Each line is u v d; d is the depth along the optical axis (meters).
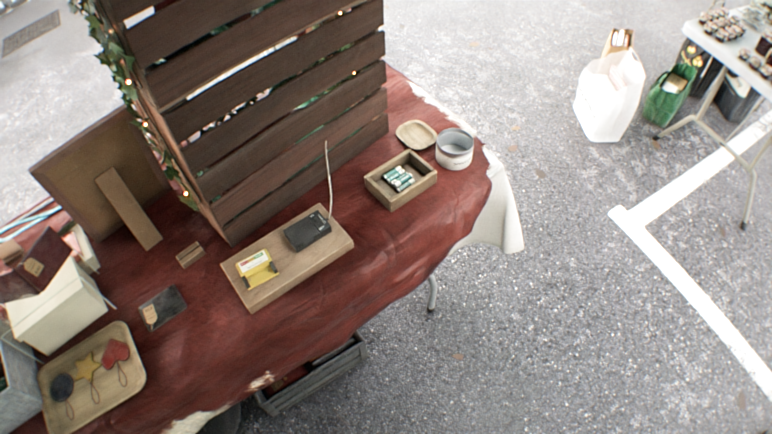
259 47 0.721
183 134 0.713
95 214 0.940
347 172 1.099
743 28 1.444
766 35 1.337
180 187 1.092
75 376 0.807
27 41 3.344
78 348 0.831
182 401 0.839
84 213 0.909
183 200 0.831
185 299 0.914
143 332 0.870
